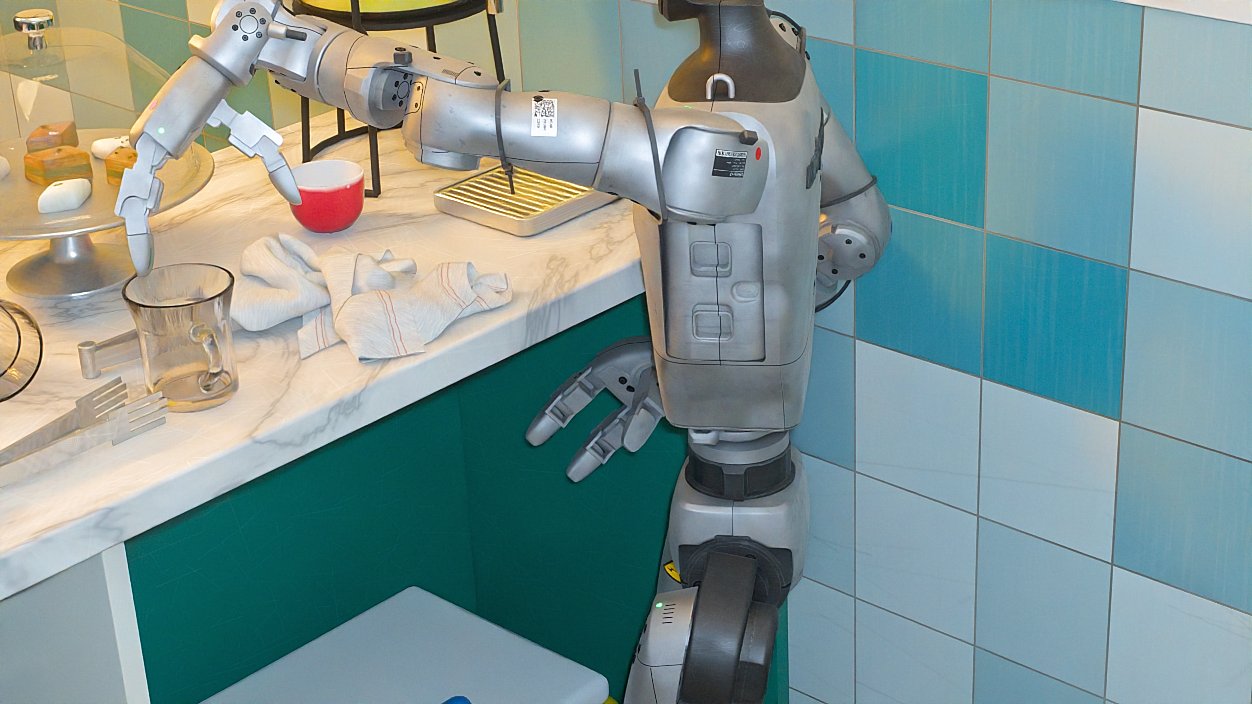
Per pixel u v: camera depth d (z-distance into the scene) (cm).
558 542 249.4
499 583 260.0
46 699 174.7
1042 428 204.4
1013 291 201.1
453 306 181.9
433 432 251.3
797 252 170.1
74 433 162.2
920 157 203.2
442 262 194.8
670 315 173.6
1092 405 199.4
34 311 188.9
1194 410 192.0
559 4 229.1
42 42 187.0
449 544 258.3
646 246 172.2
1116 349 195.5
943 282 206.5
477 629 233.6
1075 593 208.5
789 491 185.7
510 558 256.7
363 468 244.4
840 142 190.4
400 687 224.2
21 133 314.2
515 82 238.0
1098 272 193.9
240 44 163.9
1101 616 207.3
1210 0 176.6
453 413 253.0
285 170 166.6
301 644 244.3
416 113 159.2
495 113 157.6
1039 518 208.4
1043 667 214.6
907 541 221.4
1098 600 206.9
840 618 232.0
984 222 200.7
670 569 203.2
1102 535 203.9
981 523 213.7
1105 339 195.9
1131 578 203.3
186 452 163.4
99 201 182.6
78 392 173.7
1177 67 181.4
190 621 231.1
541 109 158.3
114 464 162.1
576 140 158.4
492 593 261.6
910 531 220.6
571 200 201.7
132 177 161.9
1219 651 199.2
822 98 189.7
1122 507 201.1
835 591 231.1
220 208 209.6
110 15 287.9
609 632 248.6
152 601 226.5
